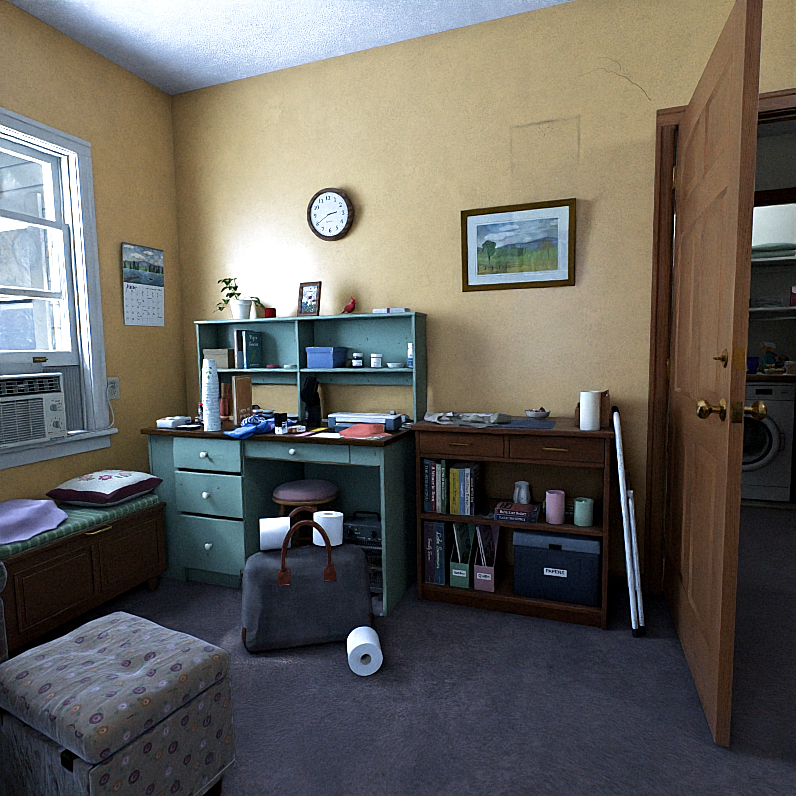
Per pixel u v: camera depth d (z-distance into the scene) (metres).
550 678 1.834
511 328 2.557
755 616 2.223
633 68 2.273
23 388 2.281
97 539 2.228
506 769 1.444
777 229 4.217
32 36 2.367
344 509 2.904
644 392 2.377
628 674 1.849
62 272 2.592
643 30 2.247
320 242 2.872
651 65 2.249
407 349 2.714
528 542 2.235
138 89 2.911
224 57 2.733
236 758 1.500
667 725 1.599
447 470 2.393
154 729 1.172
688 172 2.001
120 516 2.334
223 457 2.477
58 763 1.114
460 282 2.623
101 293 2.718
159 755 1.181
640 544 2.443
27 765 1.184
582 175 2.383
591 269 2.407
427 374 2.728
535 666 1.904
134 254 2.874
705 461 1.681
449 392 2.696
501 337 2.578
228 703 1.352
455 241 2.613
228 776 1.437
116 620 1.474
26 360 2.426
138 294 2.918
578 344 2.456
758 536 3.133
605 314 2.404
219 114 3.020
